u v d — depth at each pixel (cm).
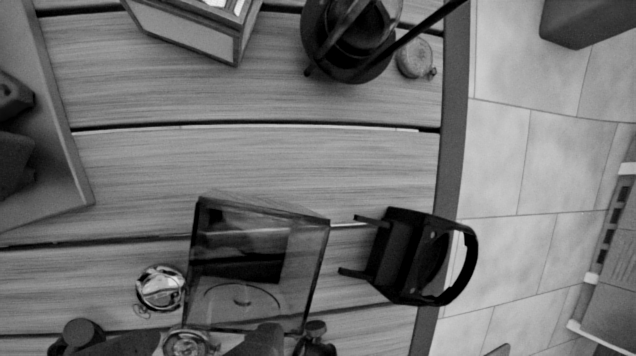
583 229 133.5
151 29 14.5
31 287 18.4
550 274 137.0
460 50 19.3
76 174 15.9
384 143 20.3
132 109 16.7
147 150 17.5
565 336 161.1
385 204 21.8
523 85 100.3
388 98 19.4
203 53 16.0
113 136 16.9
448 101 20.3
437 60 19.2
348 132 19.6
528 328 146.6
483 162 106.5
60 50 14.7
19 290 18.3
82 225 18.0
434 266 23.6
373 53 14.8
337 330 24.4
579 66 103.0
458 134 21.3
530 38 94.9
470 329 133.5
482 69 95.0
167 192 18.5
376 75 16.0
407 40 13.7
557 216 125.4
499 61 95.3
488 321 135.1
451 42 19.0
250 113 18.1
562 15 85.8
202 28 12.8
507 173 110.7
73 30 14.6
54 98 14.7
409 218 18.5
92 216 18.0
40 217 15.9
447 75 19.7
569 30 88.0
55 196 15.8
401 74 19.1
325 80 18.3
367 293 23.9
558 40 94.9
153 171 18.0
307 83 18.2
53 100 14.6
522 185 114.3
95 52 15.2
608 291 132.8
